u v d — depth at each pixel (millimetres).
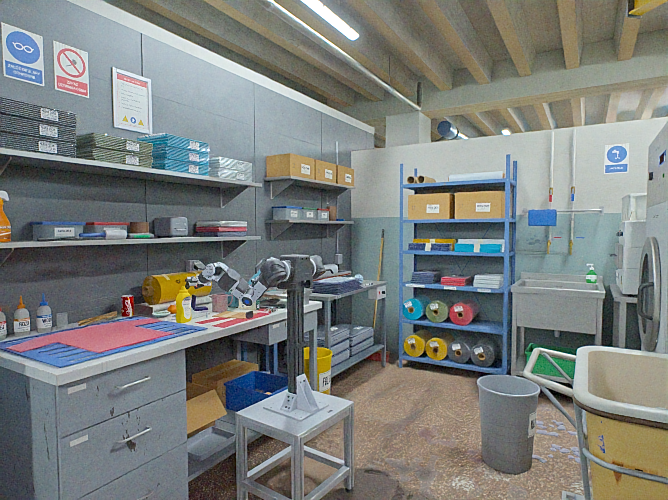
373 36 4398
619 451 1416
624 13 3513
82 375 1518
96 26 2321
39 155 1827
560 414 3141
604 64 4524
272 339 2474
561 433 2849
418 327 4514
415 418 3082
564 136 3742
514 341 3489
